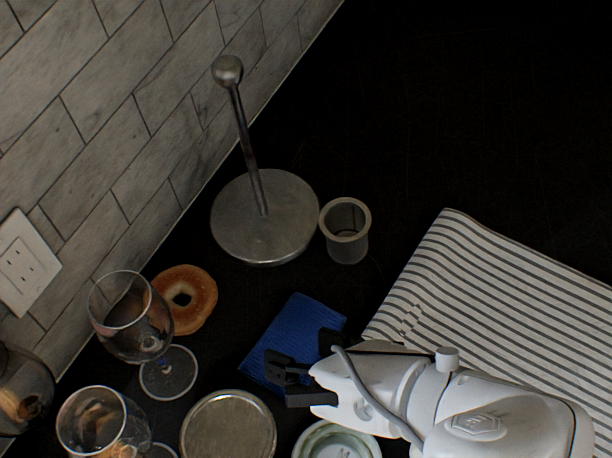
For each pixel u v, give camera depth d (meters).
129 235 0.926
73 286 0.867
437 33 1.140
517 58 1.102
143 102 0.843
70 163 0.778
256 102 1.078
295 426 0.859
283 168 1.040
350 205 0.929
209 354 0.912
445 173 1.013
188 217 1.014
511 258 0.935
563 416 0.566
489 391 0.607
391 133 1.054
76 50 0.718
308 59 1.137
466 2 1.167
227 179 1.039
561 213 0.967
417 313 0.903
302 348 0.892
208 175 1.040
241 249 0.967
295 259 0.967
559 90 1.066
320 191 1.016
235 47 0.968
